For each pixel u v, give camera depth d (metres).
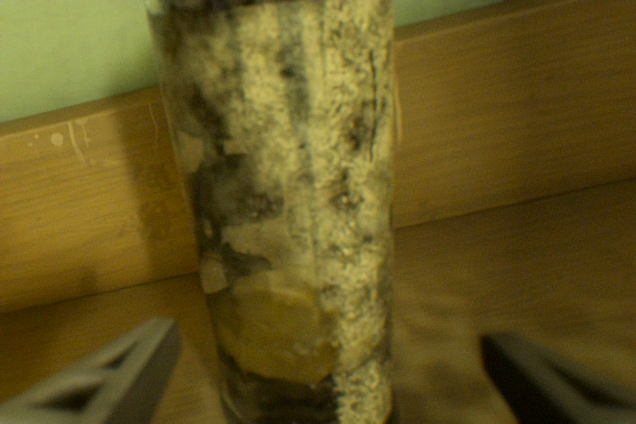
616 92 0.254
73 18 0.253
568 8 0.237
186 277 0.289
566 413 0.060
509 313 0.223
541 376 0.068
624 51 0.246
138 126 0.254
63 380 0.077
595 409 0.059
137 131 0.255
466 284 0.241
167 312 0.270
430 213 0.278
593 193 0.271
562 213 0.265
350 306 0.154
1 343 0.278
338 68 0.126
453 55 0.244
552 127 0.260
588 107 0.256
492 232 0.265
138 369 0.080
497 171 0.269
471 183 0.271
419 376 0.209
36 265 0.284
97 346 0.261
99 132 0.255
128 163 0.262
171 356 0.094
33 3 0.250
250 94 0.130
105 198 0.269
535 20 0.239
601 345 0.202
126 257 0.283
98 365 0.084
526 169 0.269
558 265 0.238
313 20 0.120
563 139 0.263
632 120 0.260
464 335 0.220
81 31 0.256
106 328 0.270
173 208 0.272
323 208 0.140
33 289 0.290
